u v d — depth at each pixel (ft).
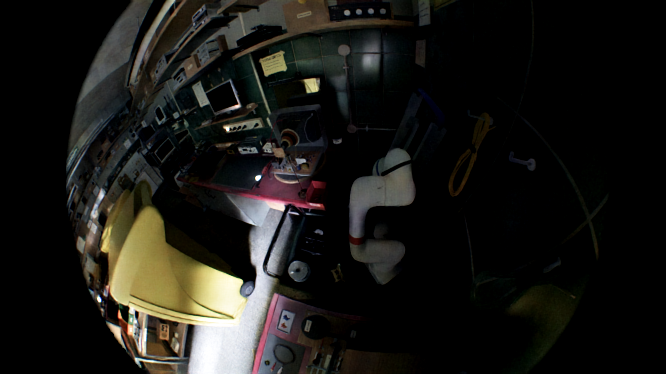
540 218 0.254
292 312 1.506
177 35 1.542
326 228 2.579
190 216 6.212
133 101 2.454
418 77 2.269
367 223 2.551
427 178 2.063
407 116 2.501
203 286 2.196
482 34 0.424
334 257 2.222
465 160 1.041
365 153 4.579
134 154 6.113
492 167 0.678
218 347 2.049
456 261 0.951
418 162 1.789
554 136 0.170
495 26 0.266
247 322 3.035
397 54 2.385
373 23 1.506
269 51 2.671
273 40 1.875
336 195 6.232
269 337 1.216
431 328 0.856
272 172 3.396
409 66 2.508
